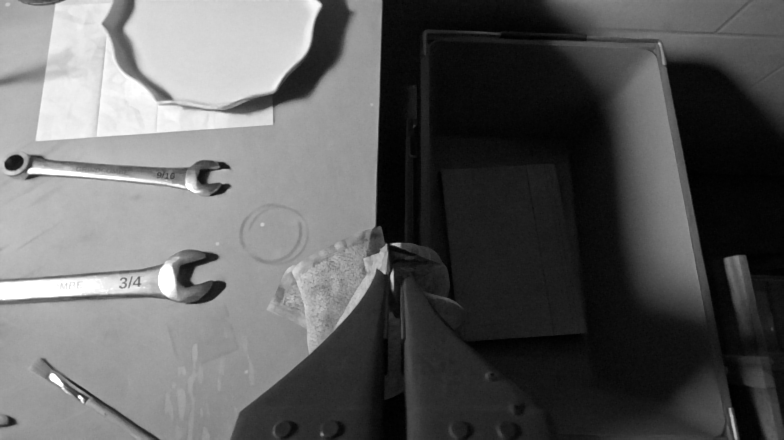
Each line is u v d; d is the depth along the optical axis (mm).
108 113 378
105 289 328
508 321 764
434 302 191
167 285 331
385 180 1291
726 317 610
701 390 552
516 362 774
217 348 327
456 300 771
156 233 350
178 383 319
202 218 355
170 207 357
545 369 773
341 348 123
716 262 631
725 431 519
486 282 782
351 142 380
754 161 1245
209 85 381
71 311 330
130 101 382
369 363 118
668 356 608
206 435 309
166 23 398
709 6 678
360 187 368
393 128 1090
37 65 390
